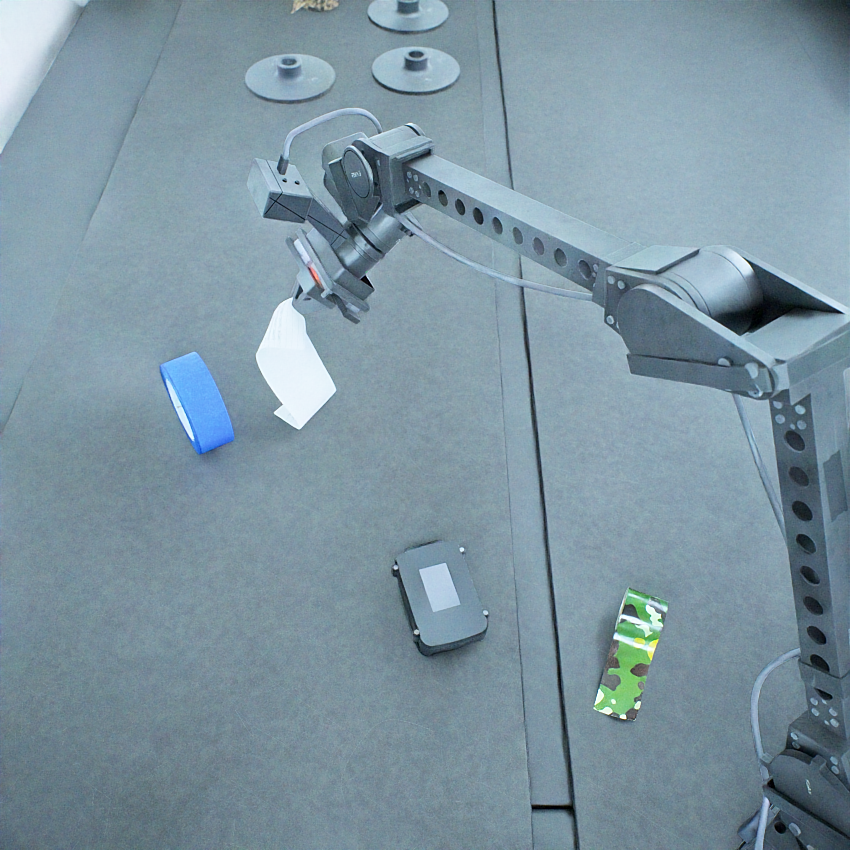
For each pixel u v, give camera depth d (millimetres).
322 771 803
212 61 1650
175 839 762
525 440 1074
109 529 968
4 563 937
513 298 1244
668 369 565
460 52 1693
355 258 920
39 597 912
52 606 906
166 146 1461
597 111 1562
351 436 1062
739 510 1003
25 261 1274
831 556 562
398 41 1717
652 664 878
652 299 553
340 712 839
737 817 784
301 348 958
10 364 1139
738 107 1581
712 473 1037
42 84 1598
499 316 1218
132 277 1244
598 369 1145
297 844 762
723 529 985
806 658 625
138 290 1226
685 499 1011
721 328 519
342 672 865
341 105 1557
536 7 1826
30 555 945
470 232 1327
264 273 1256
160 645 880
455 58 1677
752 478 1033
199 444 980
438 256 1289
